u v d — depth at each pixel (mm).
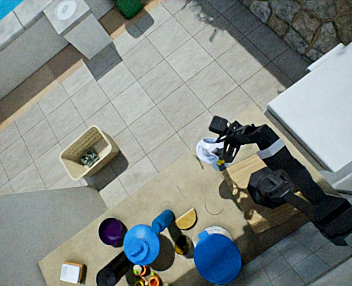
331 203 435
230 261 720
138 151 2023
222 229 851
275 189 744
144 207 994
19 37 2103
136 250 738
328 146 913
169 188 985
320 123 938
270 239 852
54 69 2456
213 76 1996
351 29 1314
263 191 804
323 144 919
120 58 2276
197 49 2088
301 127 952
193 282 886
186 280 894
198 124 1939
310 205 455
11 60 2244
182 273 902
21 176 2275
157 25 2249
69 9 1927
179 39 2156
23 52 2250
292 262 670
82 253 1020
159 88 2101
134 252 739
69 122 2267
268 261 765
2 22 2099
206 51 2061
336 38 1441
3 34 2063
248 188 886
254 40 1972
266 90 1859
